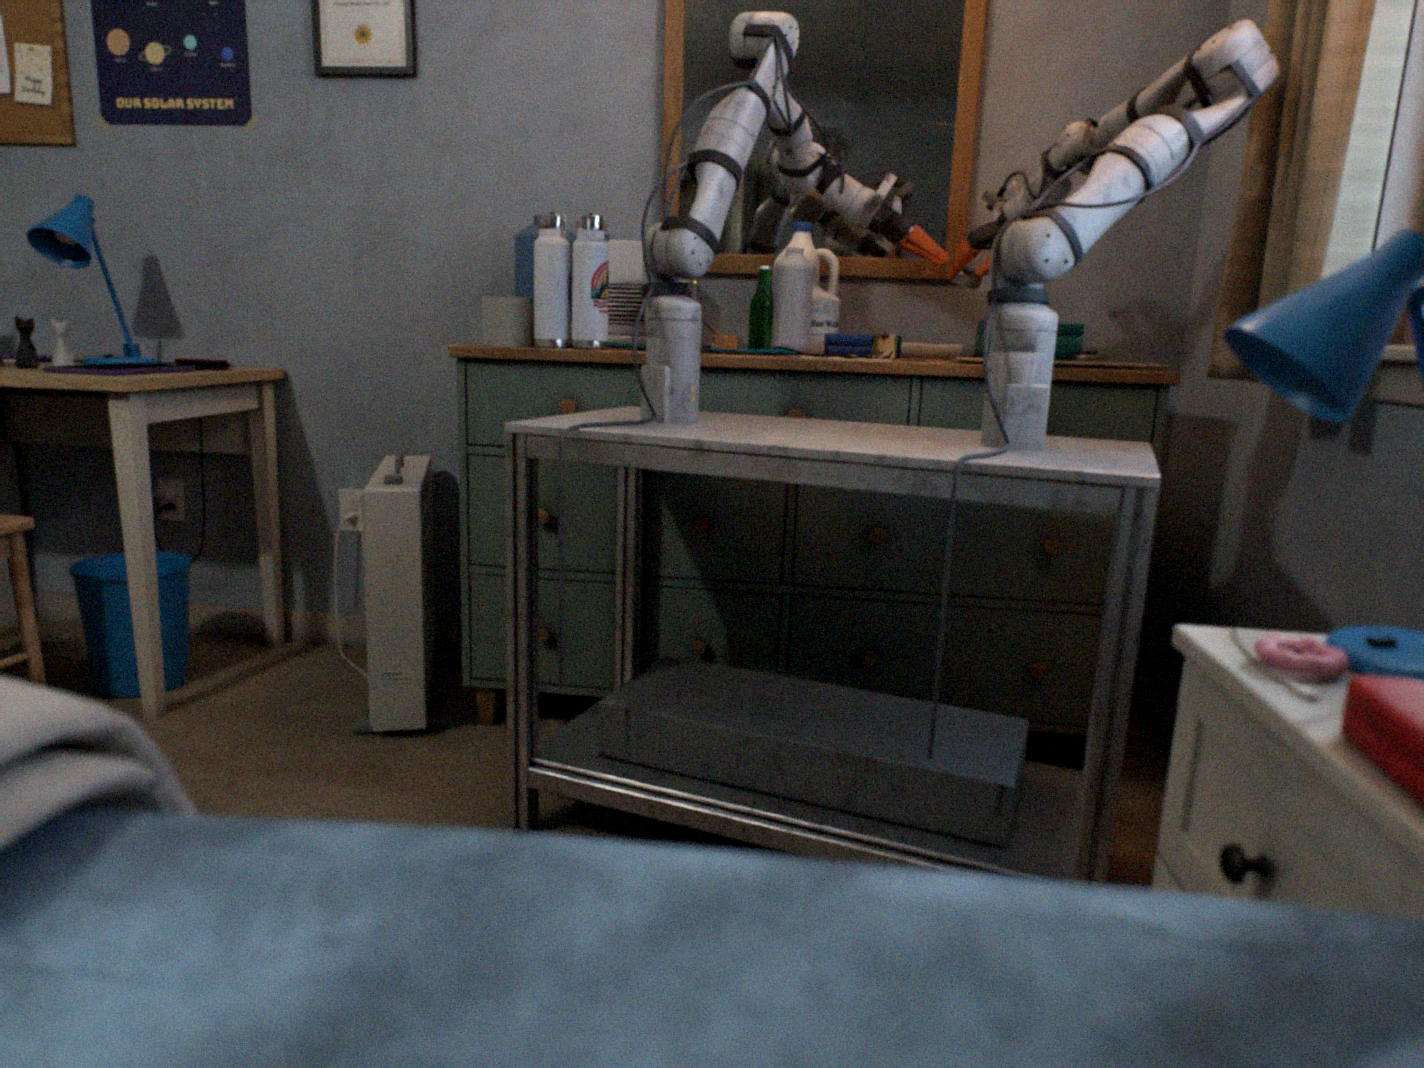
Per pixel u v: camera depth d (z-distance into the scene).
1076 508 1.236
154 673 2.122
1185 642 0.994
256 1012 0.434
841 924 0.505
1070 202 1.337
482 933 0.493
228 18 2.362
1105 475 1.213
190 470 2.620
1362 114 1.357
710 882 0.534
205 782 1.862
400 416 2.515
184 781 1.863
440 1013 0.439
